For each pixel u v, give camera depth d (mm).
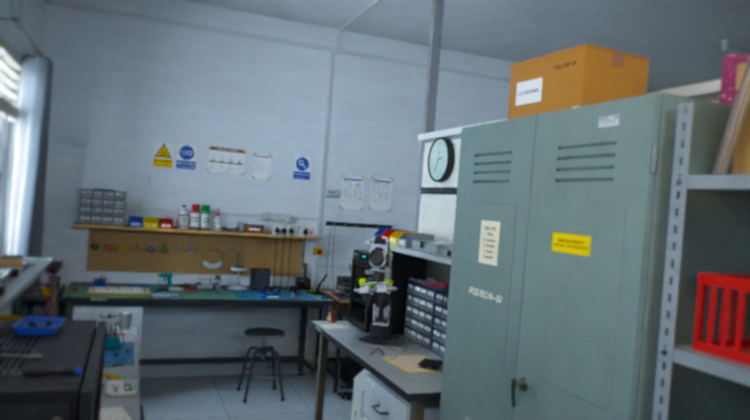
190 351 5059
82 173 4708
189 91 4971
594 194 1556
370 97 5548
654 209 1404
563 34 5061
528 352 1766
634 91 1903
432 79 3617
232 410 4325
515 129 1900
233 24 5077
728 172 1486
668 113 1407
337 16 5041
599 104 1561
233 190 5133
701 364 1275
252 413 4295
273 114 5230
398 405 2374
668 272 1364
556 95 1920
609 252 1491
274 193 5262
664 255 1421
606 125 1532
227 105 5086
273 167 5249
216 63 5040
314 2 4729
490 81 6001
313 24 5322
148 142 4873
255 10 5048
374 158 5587
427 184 3550
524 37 5230
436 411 2350
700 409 1484
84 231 4729
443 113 5827
